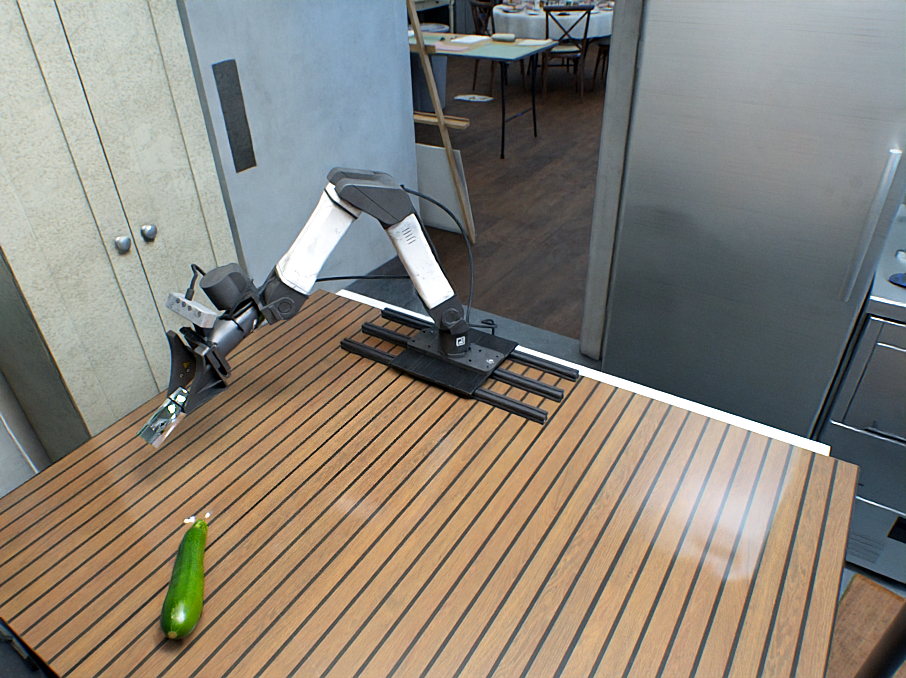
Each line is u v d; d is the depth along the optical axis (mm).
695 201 1533
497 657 808
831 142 1308
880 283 1477
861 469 1661
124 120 1406
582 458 1091
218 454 1134
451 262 3570
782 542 931
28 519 1023
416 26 2996
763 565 901
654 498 1012
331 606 877
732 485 1027
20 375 1665
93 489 1074
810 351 1557
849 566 1870
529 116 5920
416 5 7676
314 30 2201
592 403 1208
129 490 1069
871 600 1318
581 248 3651
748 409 1736
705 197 1515
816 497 998
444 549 949
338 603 881
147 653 828
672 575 895
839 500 990
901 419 1537
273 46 2086
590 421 1167
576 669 790
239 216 2194
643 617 844
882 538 1725
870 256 1374
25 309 1370
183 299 992
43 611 883
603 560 921
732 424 1144
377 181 1040
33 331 1414
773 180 1410
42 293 1367
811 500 993
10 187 1250
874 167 1286
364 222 2745
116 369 1586
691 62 1383
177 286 1668
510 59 4431
